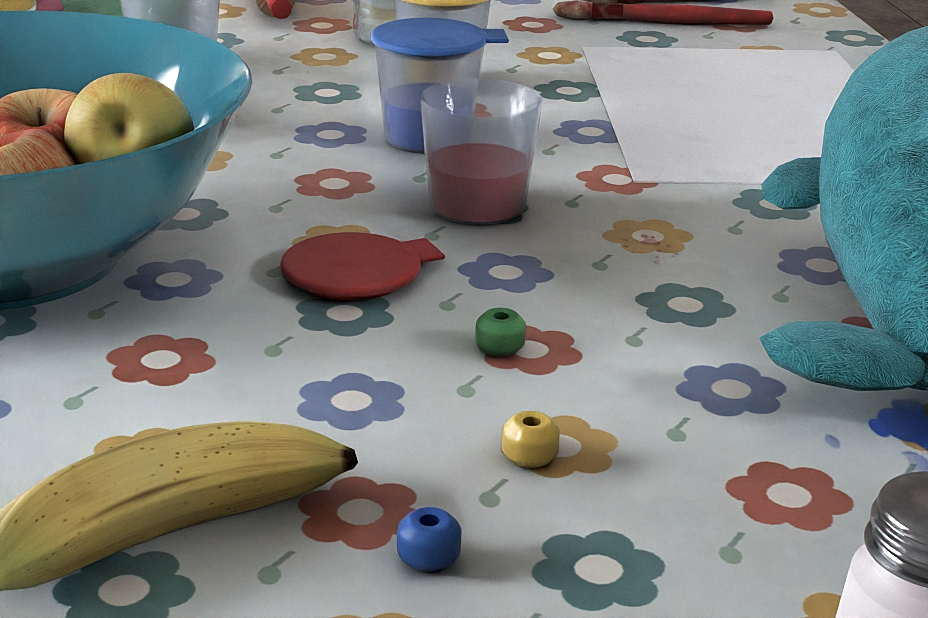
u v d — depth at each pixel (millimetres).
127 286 776
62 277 731
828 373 649
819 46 1217
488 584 554
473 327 744
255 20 1242
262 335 730
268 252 819
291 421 657
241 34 1204
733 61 1169
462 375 699
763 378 704
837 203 739
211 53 831
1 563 511
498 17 1271
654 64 1156
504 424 629
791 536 587
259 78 1100
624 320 756
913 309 684
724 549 578
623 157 970
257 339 726
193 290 773
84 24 877
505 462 631
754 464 635
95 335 725
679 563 569
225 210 871
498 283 791
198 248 822
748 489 617
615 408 675
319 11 1273
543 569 563
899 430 663
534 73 1130
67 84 876
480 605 543
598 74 1128
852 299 785
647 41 1217
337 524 587
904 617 412
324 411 665
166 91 748
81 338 722
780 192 801
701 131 1017
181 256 811
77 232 691
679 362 716
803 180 801
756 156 975
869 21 4138
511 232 853
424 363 708
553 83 1109
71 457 625
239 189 902
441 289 783
